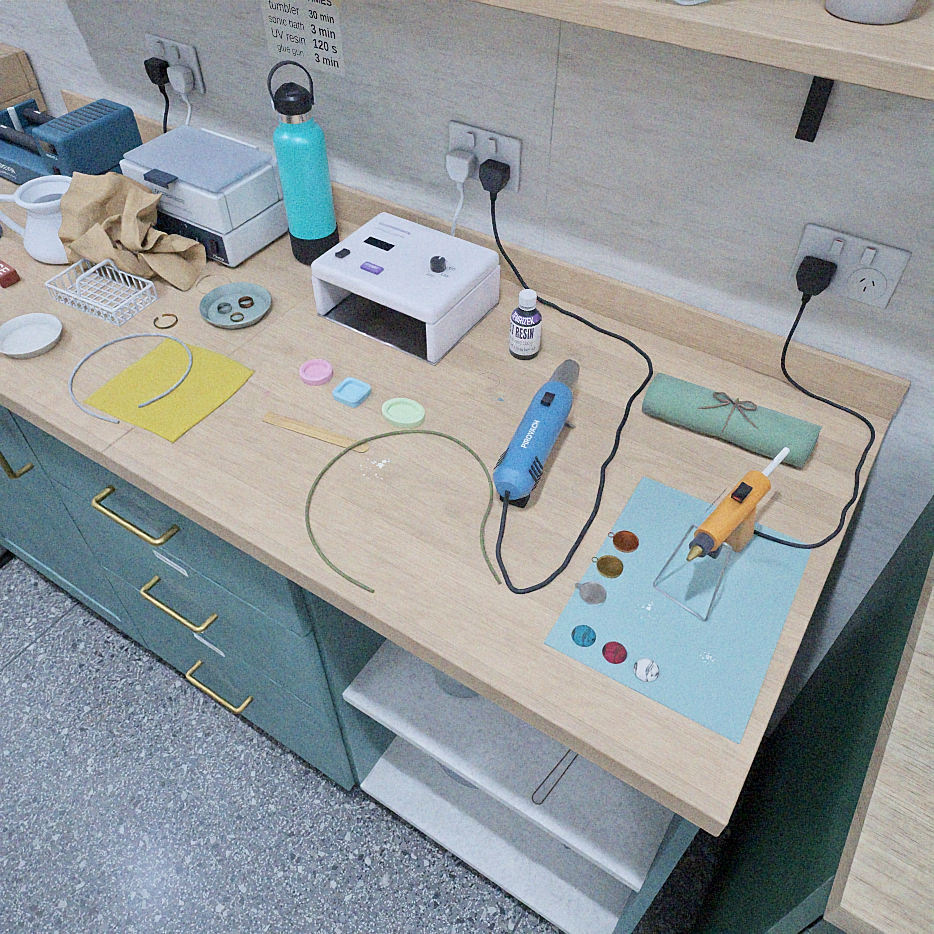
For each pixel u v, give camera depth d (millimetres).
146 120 1461
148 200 1193
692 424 967
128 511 1126
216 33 1248
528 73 995
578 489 924
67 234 1193
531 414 918
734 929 986
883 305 919
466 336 1119
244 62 1254
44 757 1598
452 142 1115
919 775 667
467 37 1011
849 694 967
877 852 626
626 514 896
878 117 810
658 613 808
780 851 930
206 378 1058
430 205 1224
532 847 1378
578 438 981
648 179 994
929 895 605
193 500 914
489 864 1360
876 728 750
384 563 853
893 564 1100
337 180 1303
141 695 1689
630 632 793
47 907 1413
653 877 939
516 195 1122
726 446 970
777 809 1092
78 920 1399
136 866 1459
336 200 1311
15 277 1204
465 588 831
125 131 1332
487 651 780
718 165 933
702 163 943
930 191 826
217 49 1269
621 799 1093
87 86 1522
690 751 712
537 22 947
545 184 1084
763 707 740
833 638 1329
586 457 959
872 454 961
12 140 1379
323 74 1180
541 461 884
